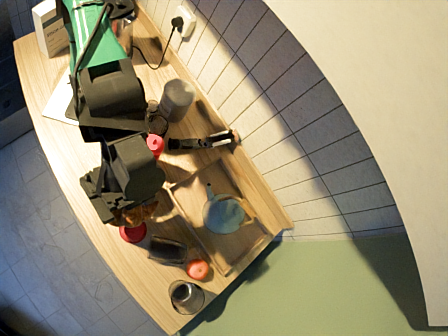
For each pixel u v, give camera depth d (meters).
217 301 0.698
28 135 1.145
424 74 0.079
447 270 0.102
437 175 0.094
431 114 0.085
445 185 0.092
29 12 0.795
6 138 0.980
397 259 0.370
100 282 1.126
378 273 0.379
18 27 0.814
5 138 0.971
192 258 0.610
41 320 0.842
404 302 0.266
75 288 1.038
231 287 0.739
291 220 0.738
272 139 0.625
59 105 0.542
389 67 0.092
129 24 0.526
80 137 0.562
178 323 0.528
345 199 0.530
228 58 0.585
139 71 0.711
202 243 0.613
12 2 0.627
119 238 0.538
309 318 0.399
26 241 0.972
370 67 0.101
